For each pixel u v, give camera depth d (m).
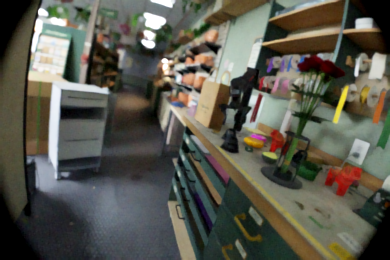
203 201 0.943
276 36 1.456
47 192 1.395
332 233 0.391
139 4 4.206
